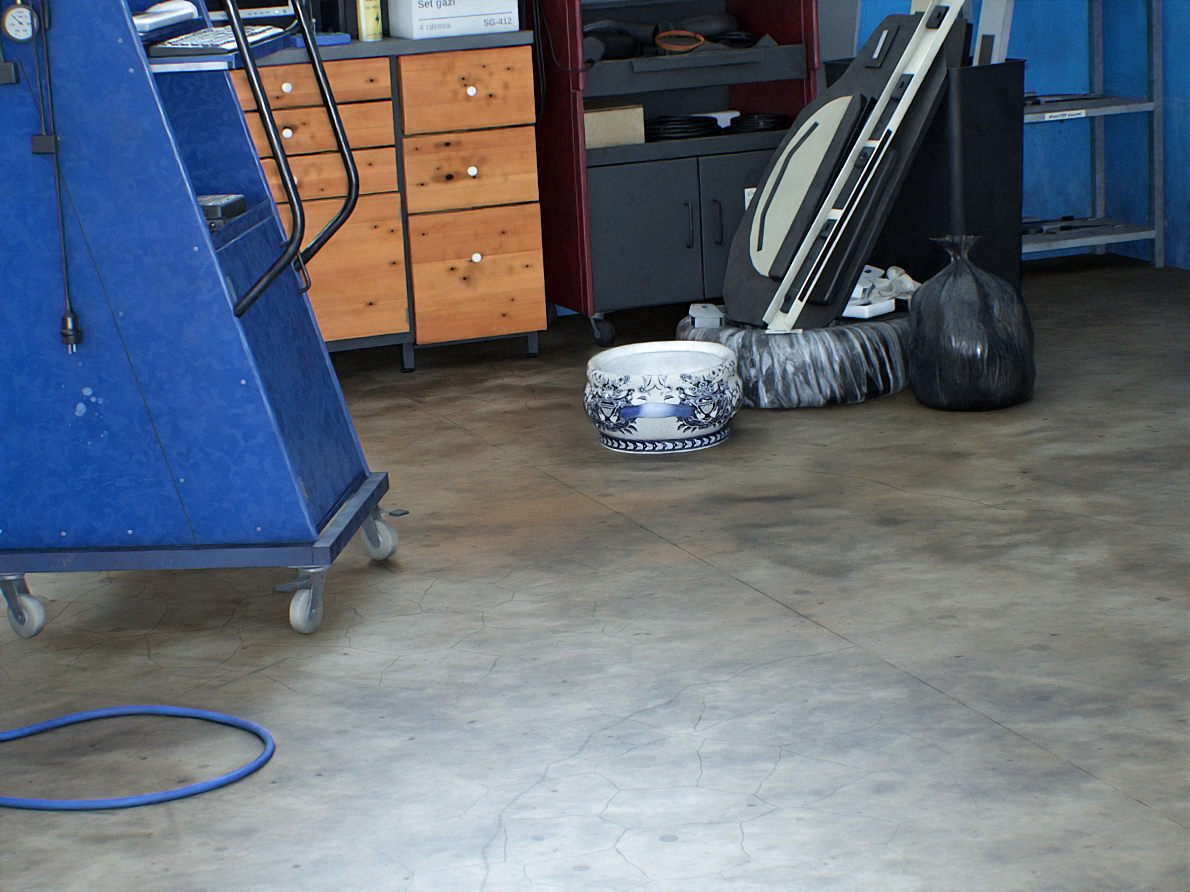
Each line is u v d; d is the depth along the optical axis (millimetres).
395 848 4176
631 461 6606
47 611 5583
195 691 5003
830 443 6680
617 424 6658
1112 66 9081
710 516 6048
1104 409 6884
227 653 5226
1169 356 7484
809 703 4746
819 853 4062
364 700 4897
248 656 5199
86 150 5183
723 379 6691
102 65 5145
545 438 6905
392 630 5317
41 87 5167
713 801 4300
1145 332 7834
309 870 4106
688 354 7039
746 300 7387
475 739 4655
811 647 5063
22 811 4426
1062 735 4514
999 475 6272
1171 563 5482
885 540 5771
